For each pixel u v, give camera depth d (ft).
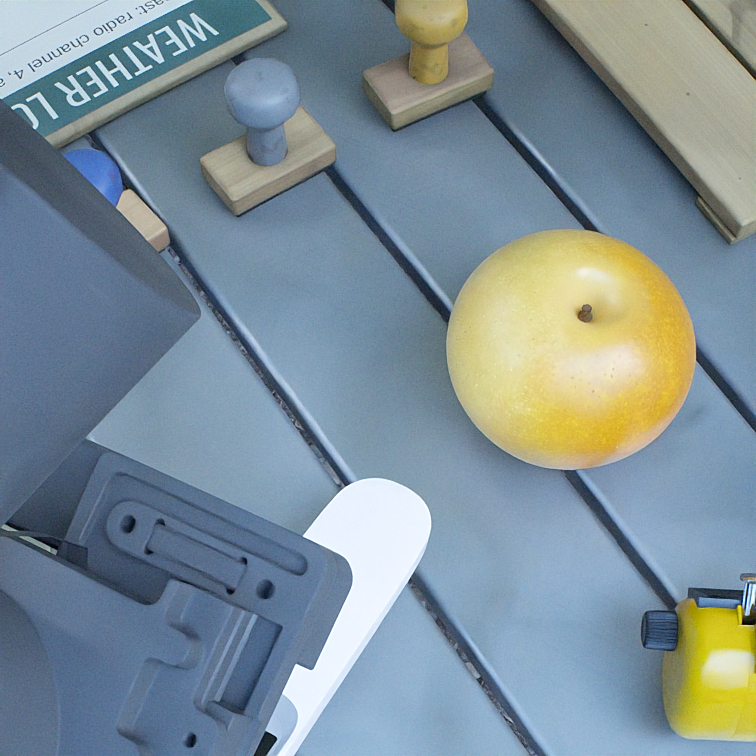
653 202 1.910
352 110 1.964
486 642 1.718
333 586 0.873
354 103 1.967
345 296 1.868
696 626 1.543
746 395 1.818
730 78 1.918
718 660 1.529
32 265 0.494
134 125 1.962
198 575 0.874
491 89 1.973
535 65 1.986
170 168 1.937
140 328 0.537
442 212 1.907
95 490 0.904
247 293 1.871
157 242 1.855
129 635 0.823
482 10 2.020
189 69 1.969
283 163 1.873
